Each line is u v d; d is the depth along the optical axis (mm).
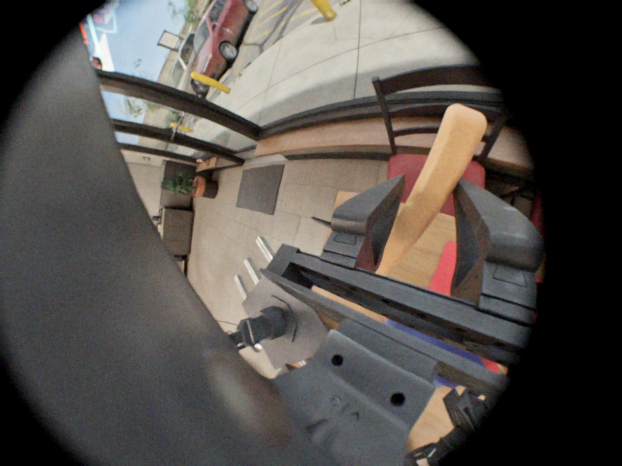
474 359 119
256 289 706
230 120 993
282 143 1012
